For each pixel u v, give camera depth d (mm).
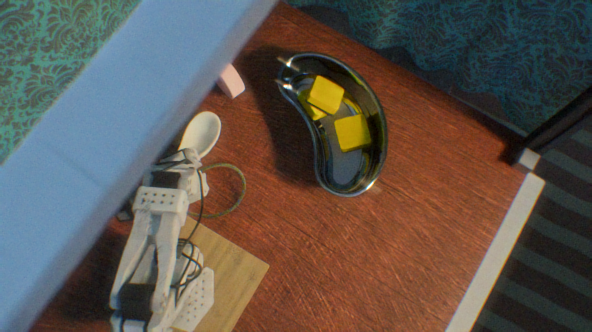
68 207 156
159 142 171
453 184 783
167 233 525
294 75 825
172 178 561
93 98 167
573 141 1549
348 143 780
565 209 1483
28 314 154
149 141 164
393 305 727
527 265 1433
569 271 1428
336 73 809
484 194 778
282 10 878
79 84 169
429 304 728
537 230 1464
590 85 636
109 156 161
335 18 1688
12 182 158
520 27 640
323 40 860
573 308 1396
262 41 859
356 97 812
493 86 810
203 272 711
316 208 771
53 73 631
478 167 792
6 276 149
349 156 796
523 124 797
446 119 816
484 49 720
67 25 596
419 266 744
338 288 735
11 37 543
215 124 788
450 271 742
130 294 484
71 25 603
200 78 172
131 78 170
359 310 725
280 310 725
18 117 650
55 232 154
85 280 737
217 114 818
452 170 790
